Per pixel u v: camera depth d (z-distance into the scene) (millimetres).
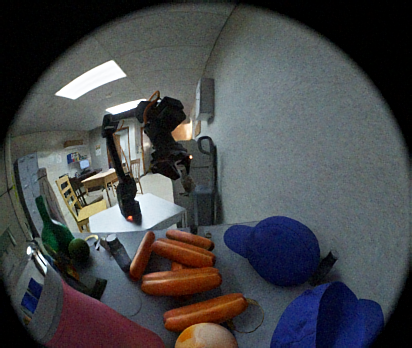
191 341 91
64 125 1190
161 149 248
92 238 316
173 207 658
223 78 592
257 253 232
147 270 249
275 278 193
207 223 1121
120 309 152
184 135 4135
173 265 240
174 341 121
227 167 858
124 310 153
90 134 2746
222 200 1048
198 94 922
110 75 621
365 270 72
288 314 91
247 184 606
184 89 1733
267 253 210
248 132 508
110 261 252
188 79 1332
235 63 368
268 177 432
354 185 116
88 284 154
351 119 66
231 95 567
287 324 77
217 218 1254
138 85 1220
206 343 86
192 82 1453
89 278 167
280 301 175
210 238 359
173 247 243
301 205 287
